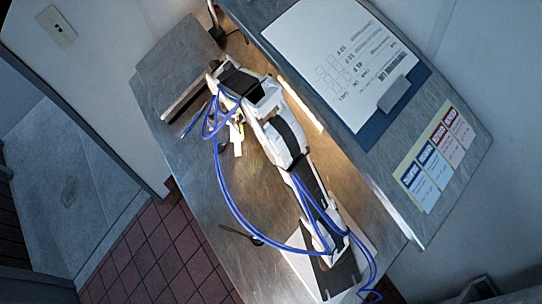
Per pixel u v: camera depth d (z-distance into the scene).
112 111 1.131
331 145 0.971
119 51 0.987
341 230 0.666
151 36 1.078
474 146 0.514
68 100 0.907
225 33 1.098
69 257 1.748
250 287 0.861
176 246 1.785
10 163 1.948
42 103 2.104
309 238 0.868
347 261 0.852
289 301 0.852
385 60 0.552
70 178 1.905
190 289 1.720
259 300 0.852
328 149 0.968
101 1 0.805
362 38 0.566
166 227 1.813
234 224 0.907
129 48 1.020
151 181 1.655
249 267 0.875
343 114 0.520
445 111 0.529
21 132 2.028
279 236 0.898
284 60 0.551
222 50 1.075
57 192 1.876
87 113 1.016
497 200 0.601
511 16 0.349
